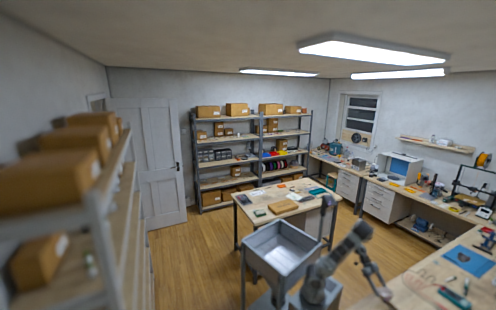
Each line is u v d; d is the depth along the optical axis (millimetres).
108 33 1151
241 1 698
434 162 3184
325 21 881
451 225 3082
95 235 649
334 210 2749
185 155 3755
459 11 752
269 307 1929
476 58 1744
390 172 3604
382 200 3289
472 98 2740
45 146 859
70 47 1600
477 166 2540
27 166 653
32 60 1038
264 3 711
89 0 719
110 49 1638
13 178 583
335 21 878
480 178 2754
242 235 3226
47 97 1140
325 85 4811
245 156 4118
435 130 3130
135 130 2847
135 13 831
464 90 2800
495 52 1482
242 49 1550
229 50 1600
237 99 3935
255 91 4060
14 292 722
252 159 3950
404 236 3250
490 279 1591
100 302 712
